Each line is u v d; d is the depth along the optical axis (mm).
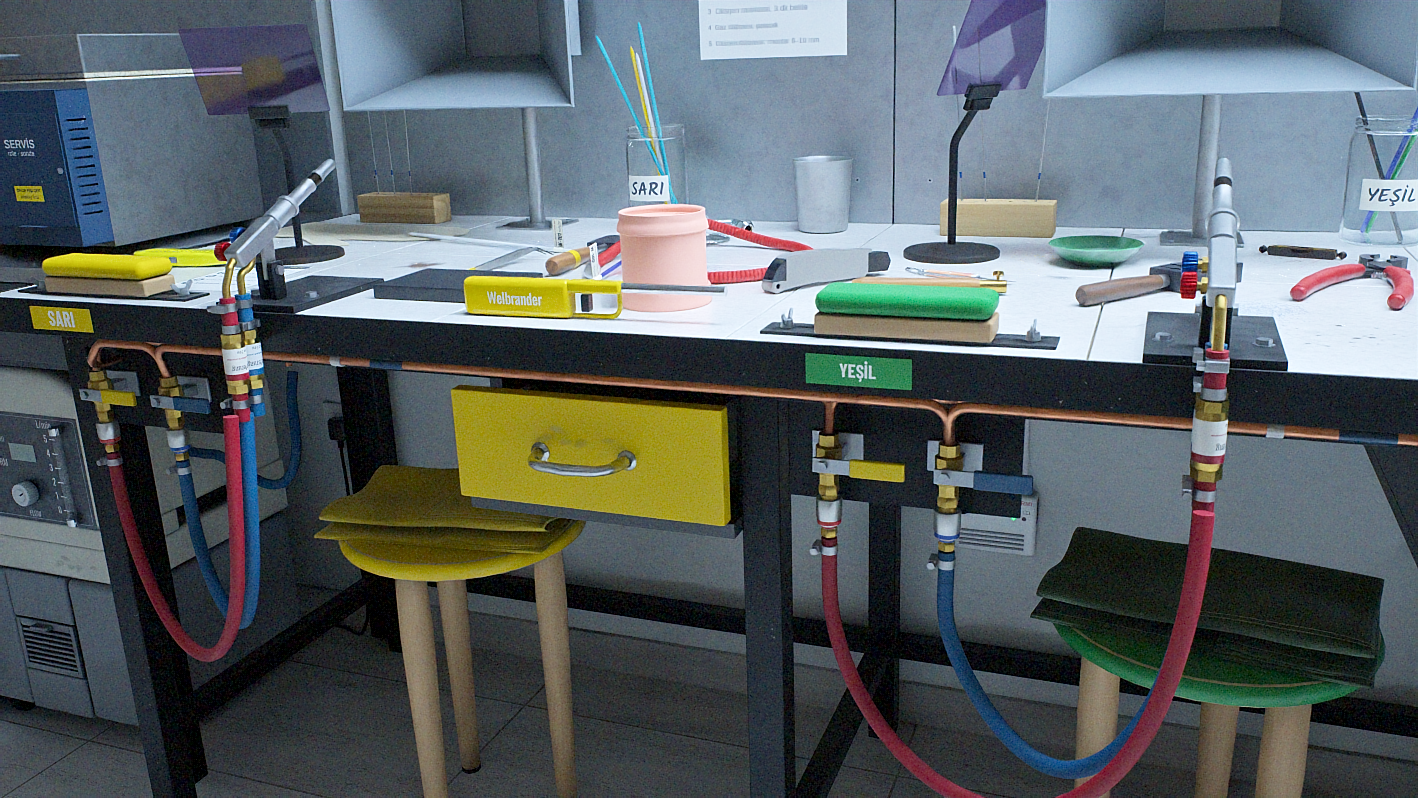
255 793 1705
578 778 1712
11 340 1574
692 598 1914
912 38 1526
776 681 1188
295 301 1192
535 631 2040
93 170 1537
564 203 1778
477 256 1473
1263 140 1411
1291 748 1123
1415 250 1283
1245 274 1191
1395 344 912
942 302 947
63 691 1827
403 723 1870
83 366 1424
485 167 1810
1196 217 1379
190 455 1768
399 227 1719
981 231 1473
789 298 1158
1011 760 1716
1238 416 868
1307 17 1215
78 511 1701
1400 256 1170
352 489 2070
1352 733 1587
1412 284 1056
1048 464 1635
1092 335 976
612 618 1984
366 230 1701
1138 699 1684
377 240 1619
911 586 1765
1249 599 1150
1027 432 1623
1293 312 1024
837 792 1658
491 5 1577
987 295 946
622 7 1658
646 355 1035
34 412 1677
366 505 1488
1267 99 1397
